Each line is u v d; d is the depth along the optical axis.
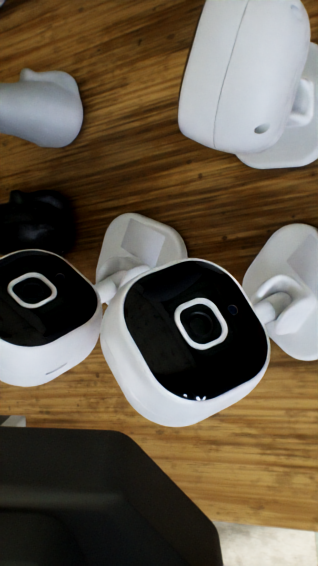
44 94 0.444
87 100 0.468
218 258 0.412
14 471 0.096
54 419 0.491
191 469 0.426
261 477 0.399
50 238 0.460
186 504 0.111
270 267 0.386
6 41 0.511
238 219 0.404
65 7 0.477
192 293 0.318
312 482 0.381
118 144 0.453
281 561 1.305
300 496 0.385
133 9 0.444
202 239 0.418
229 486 0.411
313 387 0.379
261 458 0.399
